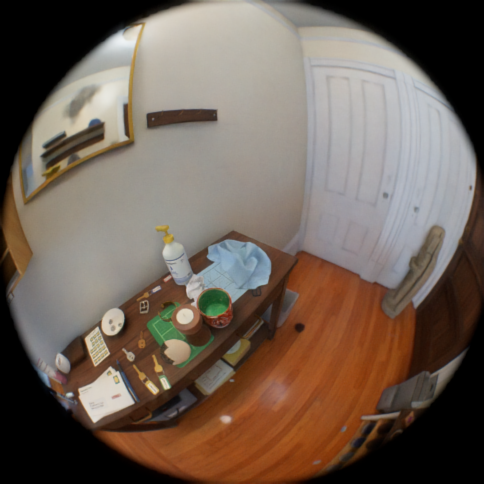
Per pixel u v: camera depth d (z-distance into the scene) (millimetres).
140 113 287
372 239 1216
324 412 497
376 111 634
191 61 272
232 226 829
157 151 398
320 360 852
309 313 1203
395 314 913
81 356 198
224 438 399
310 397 628
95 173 268
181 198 543
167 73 255
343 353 851
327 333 1025
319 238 1646
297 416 521
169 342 298
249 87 519
